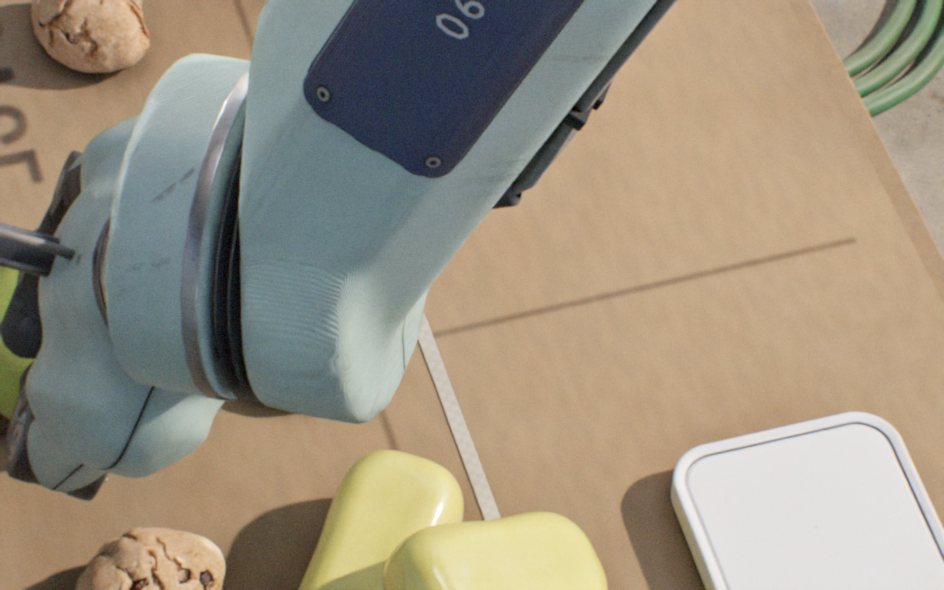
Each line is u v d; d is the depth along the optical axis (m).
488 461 1.057
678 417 1.072
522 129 0.634
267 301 0.669
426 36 0.606
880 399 1.081
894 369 1.090
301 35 0.631
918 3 2.314
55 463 0.887
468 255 1.117
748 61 1.187
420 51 0.609
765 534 1.024
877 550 1.021
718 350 1.092
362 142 0.632
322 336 0.669
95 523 1.034
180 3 1.196
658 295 1.108
